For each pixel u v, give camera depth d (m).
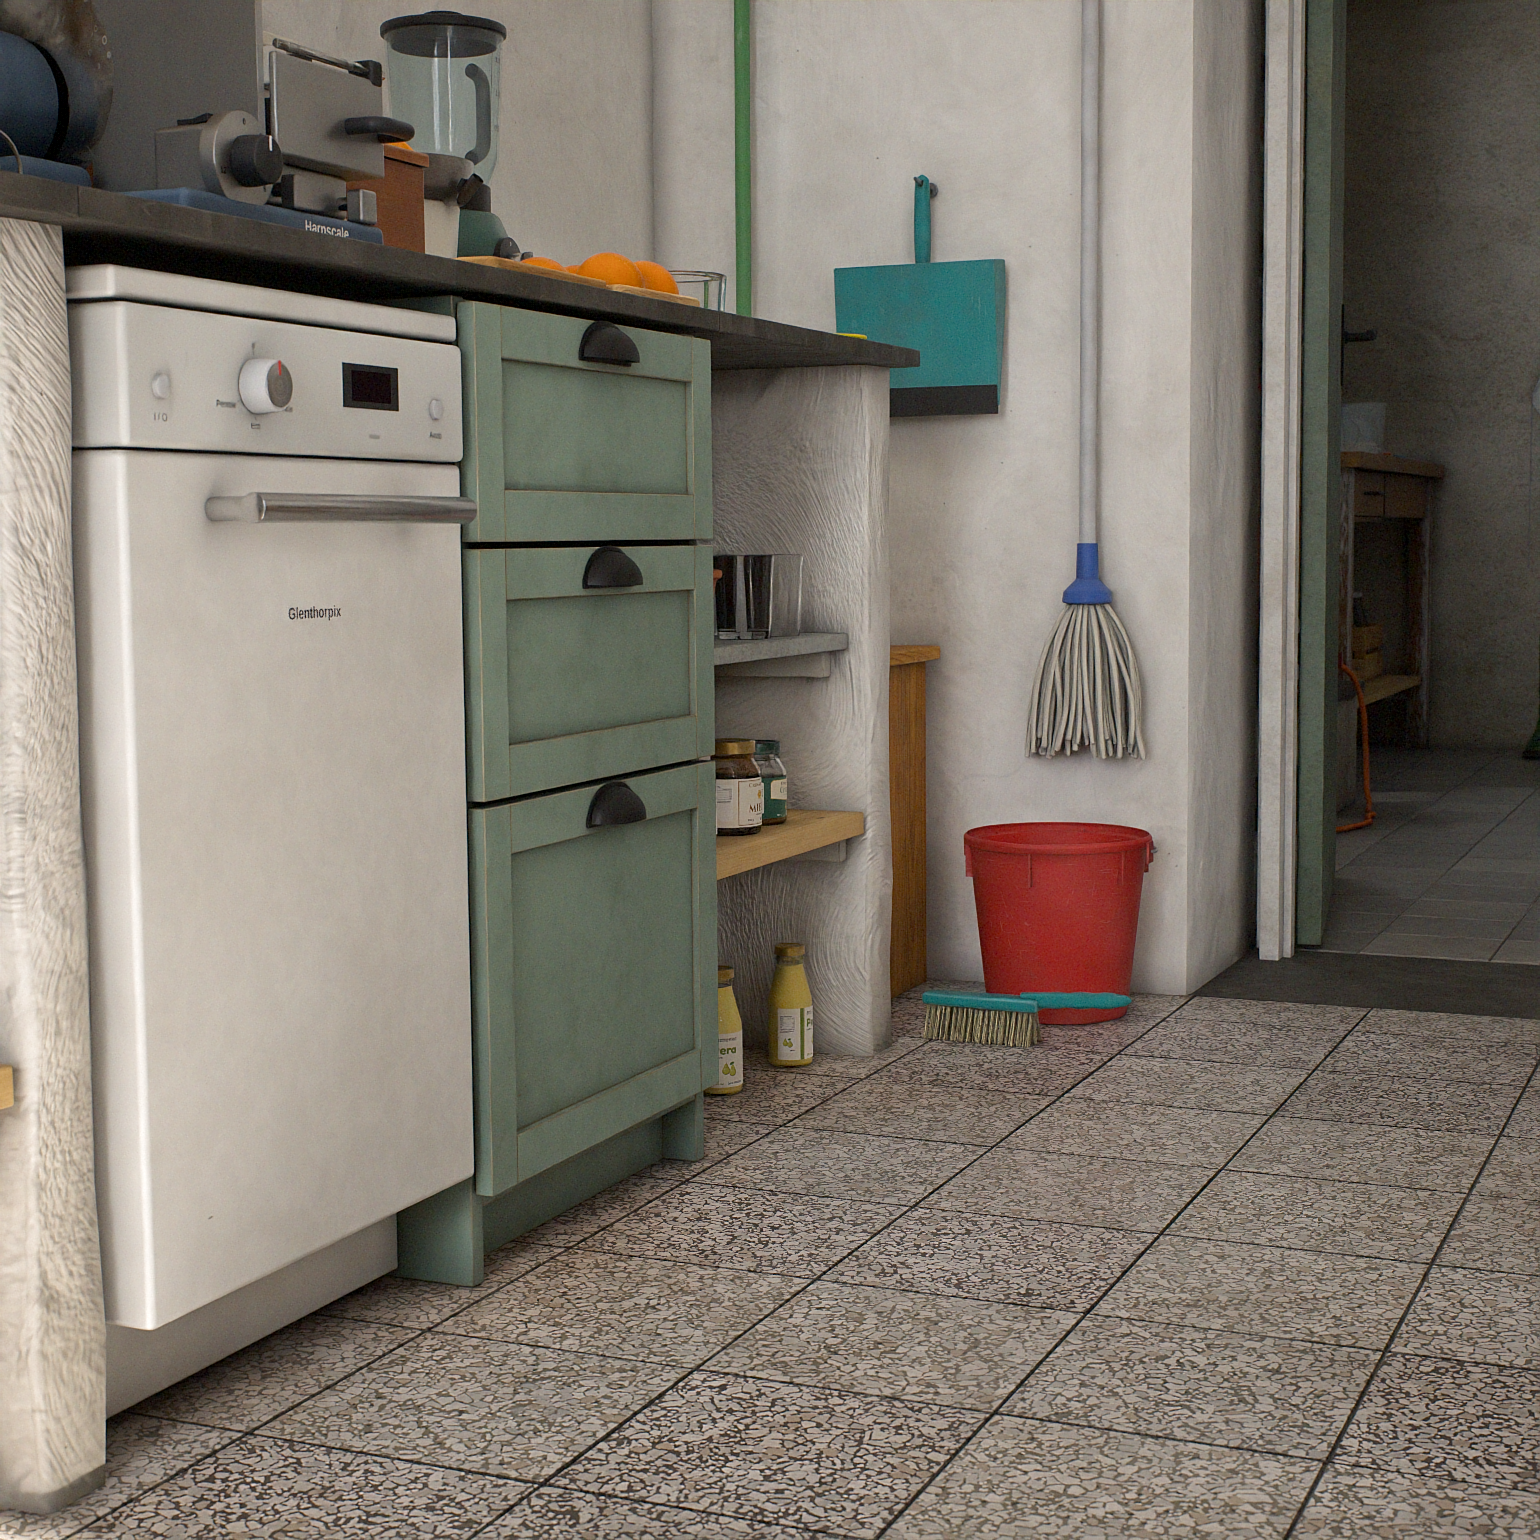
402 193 2.463
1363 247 7.249
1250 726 3.732
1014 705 3.481
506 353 2.078
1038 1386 1.855
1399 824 5.392
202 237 1.680
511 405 2.104
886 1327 1.998
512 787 2.109
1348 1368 1.890
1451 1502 1.627
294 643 1.814
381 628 1.924
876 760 3.023
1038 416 3.426
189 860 1.705
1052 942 3.197
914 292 3.408
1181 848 3.403
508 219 3.249
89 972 1.659
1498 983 3.488
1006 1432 1.762
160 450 1.710
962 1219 2.310
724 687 3.073
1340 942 3.850
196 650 1.705
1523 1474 1.675
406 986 1.974
